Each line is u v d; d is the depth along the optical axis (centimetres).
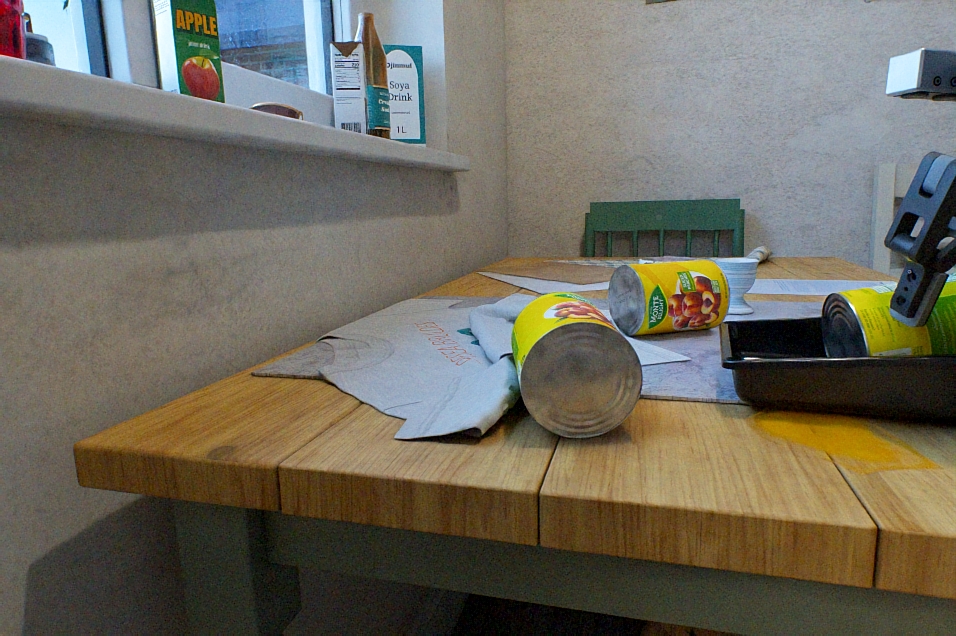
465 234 138.7
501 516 33.2
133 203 49.3
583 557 39.2
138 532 50.6
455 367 54.6
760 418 42.0
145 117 45.2
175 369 54.2
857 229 155.8
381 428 42.1
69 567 44.6
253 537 44.7
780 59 153.7
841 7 148.3
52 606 43.4
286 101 95.7
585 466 35.2
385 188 96.2
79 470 41.1
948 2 142.5
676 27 158.8
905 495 30.9
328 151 71.7
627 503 31.1
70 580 44.7
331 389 51.3
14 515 40.6
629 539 31.4
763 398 42.4
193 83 58.3
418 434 39.9
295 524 45.0
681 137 163.1
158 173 51.8
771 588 36.3
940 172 34.7
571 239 175.8
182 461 38.6
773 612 36.5
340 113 88.3
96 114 41.3
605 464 35.4
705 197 164.2
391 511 35.0
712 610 37.5
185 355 55.3
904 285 38.7
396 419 43.8
